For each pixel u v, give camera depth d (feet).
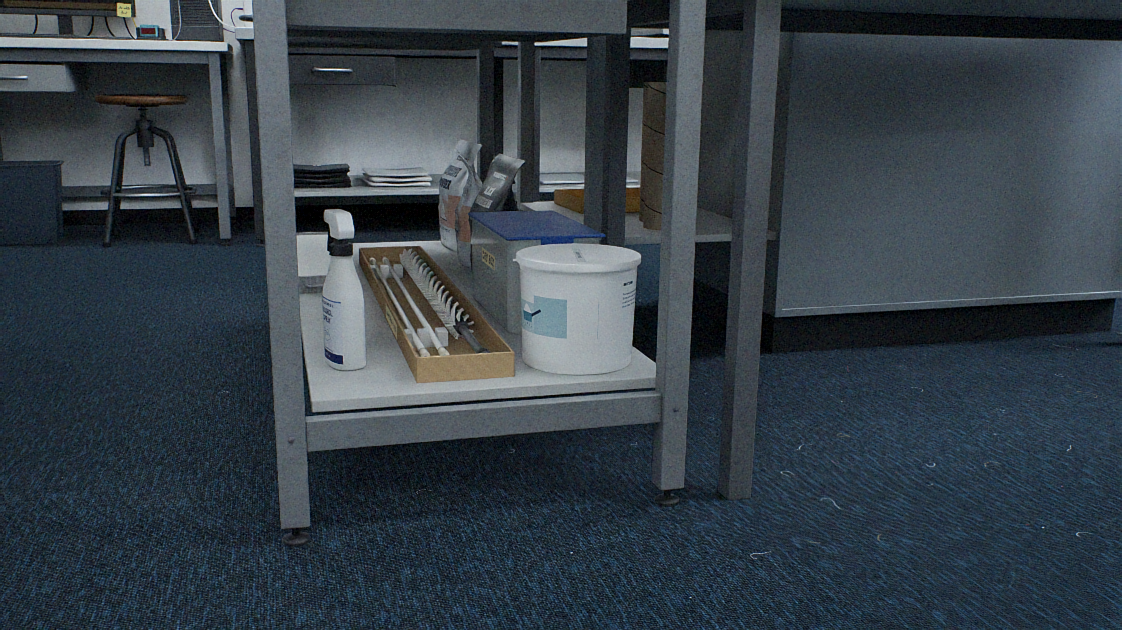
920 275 8.116
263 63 4.131
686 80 4.637
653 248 12.848
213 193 14.353
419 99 14.991
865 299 8.029
